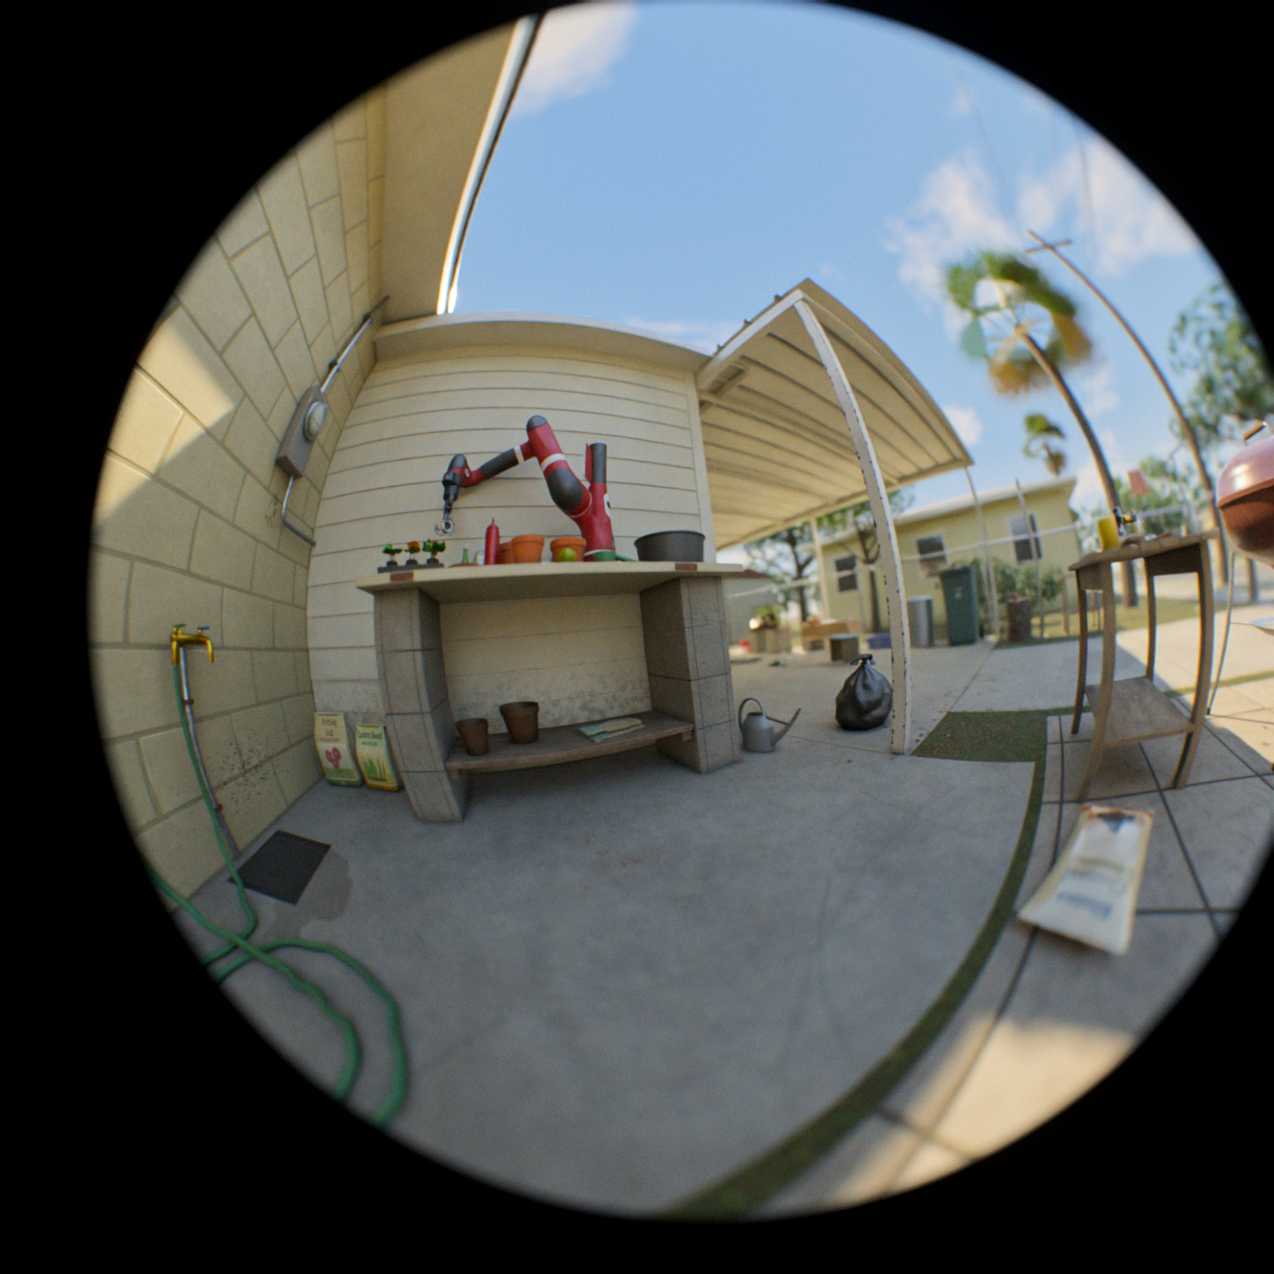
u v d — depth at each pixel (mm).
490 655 1267
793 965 267
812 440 3226
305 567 610
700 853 687
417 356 935
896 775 895
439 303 710
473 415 1236
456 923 253
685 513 1897
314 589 679
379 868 268
